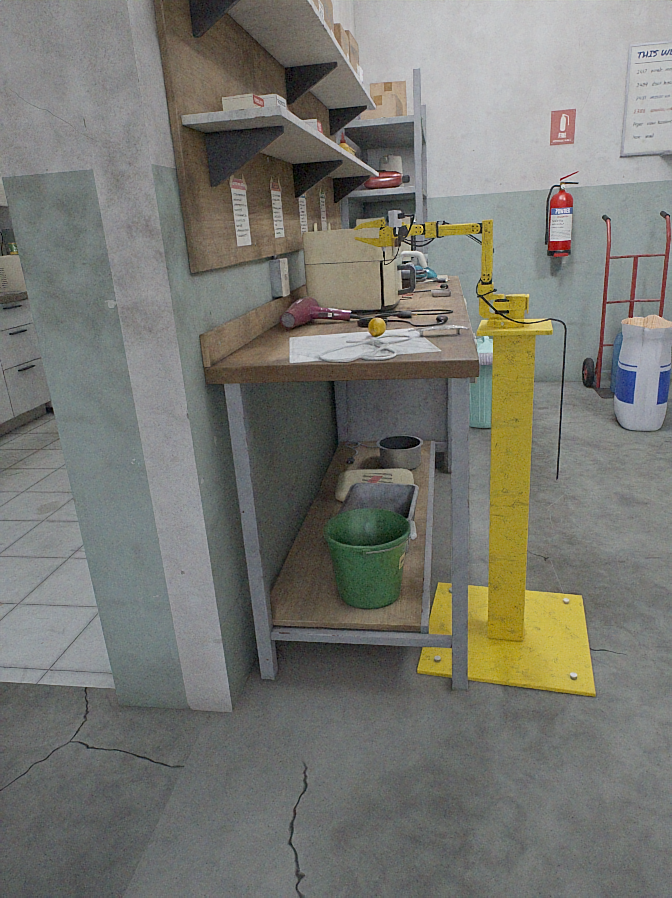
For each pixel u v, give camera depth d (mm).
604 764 1409
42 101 1193
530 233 4271
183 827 1327
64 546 2593
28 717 1666
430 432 3066
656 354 3307
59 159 1225
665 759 1411
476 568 2225
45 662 1881
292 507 2291
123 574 1540
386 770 1431
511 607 1781
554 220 4082
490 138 4115
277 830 1306
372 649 1840
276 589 1866
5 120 1215
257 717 1613
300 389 2431
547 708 1578
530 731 1512
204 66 1425
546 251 4293
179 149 1298
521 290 4404
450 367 1363
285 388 2202
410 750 1481
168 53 1240
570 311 4400
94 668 1840
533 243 4289
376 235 2044
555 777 1385
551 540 2379
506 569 1745
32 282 1319
